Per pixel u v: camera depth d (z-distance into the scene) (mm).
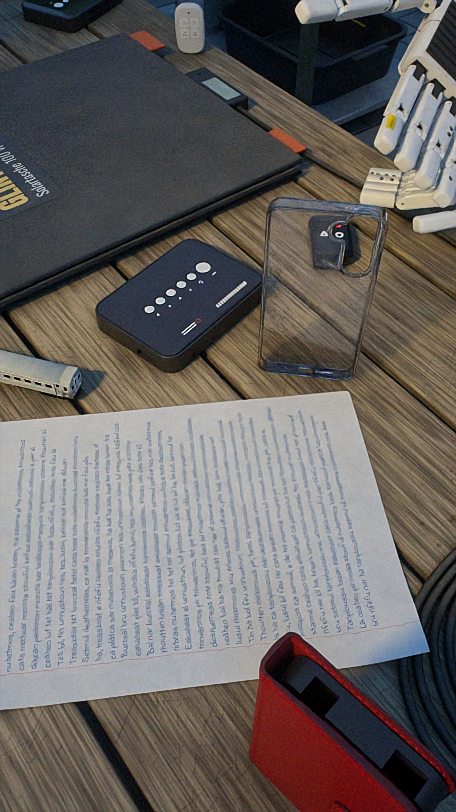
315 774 322
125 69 861
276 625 458
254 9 1859
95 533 498
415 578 480
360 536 497
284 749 335
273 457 538
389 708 428
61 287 653
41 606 465
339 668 441
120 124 786
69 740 416
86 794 399
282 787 388
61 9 960
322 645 450
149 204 698
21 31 963
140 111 802
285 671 299
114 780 403
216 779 404
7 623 458
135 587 473
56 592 471
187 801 397
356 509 511
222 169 734
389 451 543
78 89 831
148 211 691
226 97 825
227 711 427
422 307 640
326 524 503
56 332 618
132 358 600
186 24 893
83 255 651
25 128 780
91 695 431
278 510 510
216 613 463
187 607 465
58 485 522
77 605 466
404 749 276
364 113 1727
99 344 610
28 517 505
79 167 735
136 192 709
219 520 505
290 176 755
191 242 661
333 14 514
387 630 454
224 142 765
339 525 503
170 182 720
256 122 815
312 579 478
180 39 910
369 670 442
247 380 586
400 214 717
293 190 746
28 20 977
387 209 727
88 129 779
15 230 672
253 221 714
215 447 543
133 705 428
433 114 533
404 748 276
